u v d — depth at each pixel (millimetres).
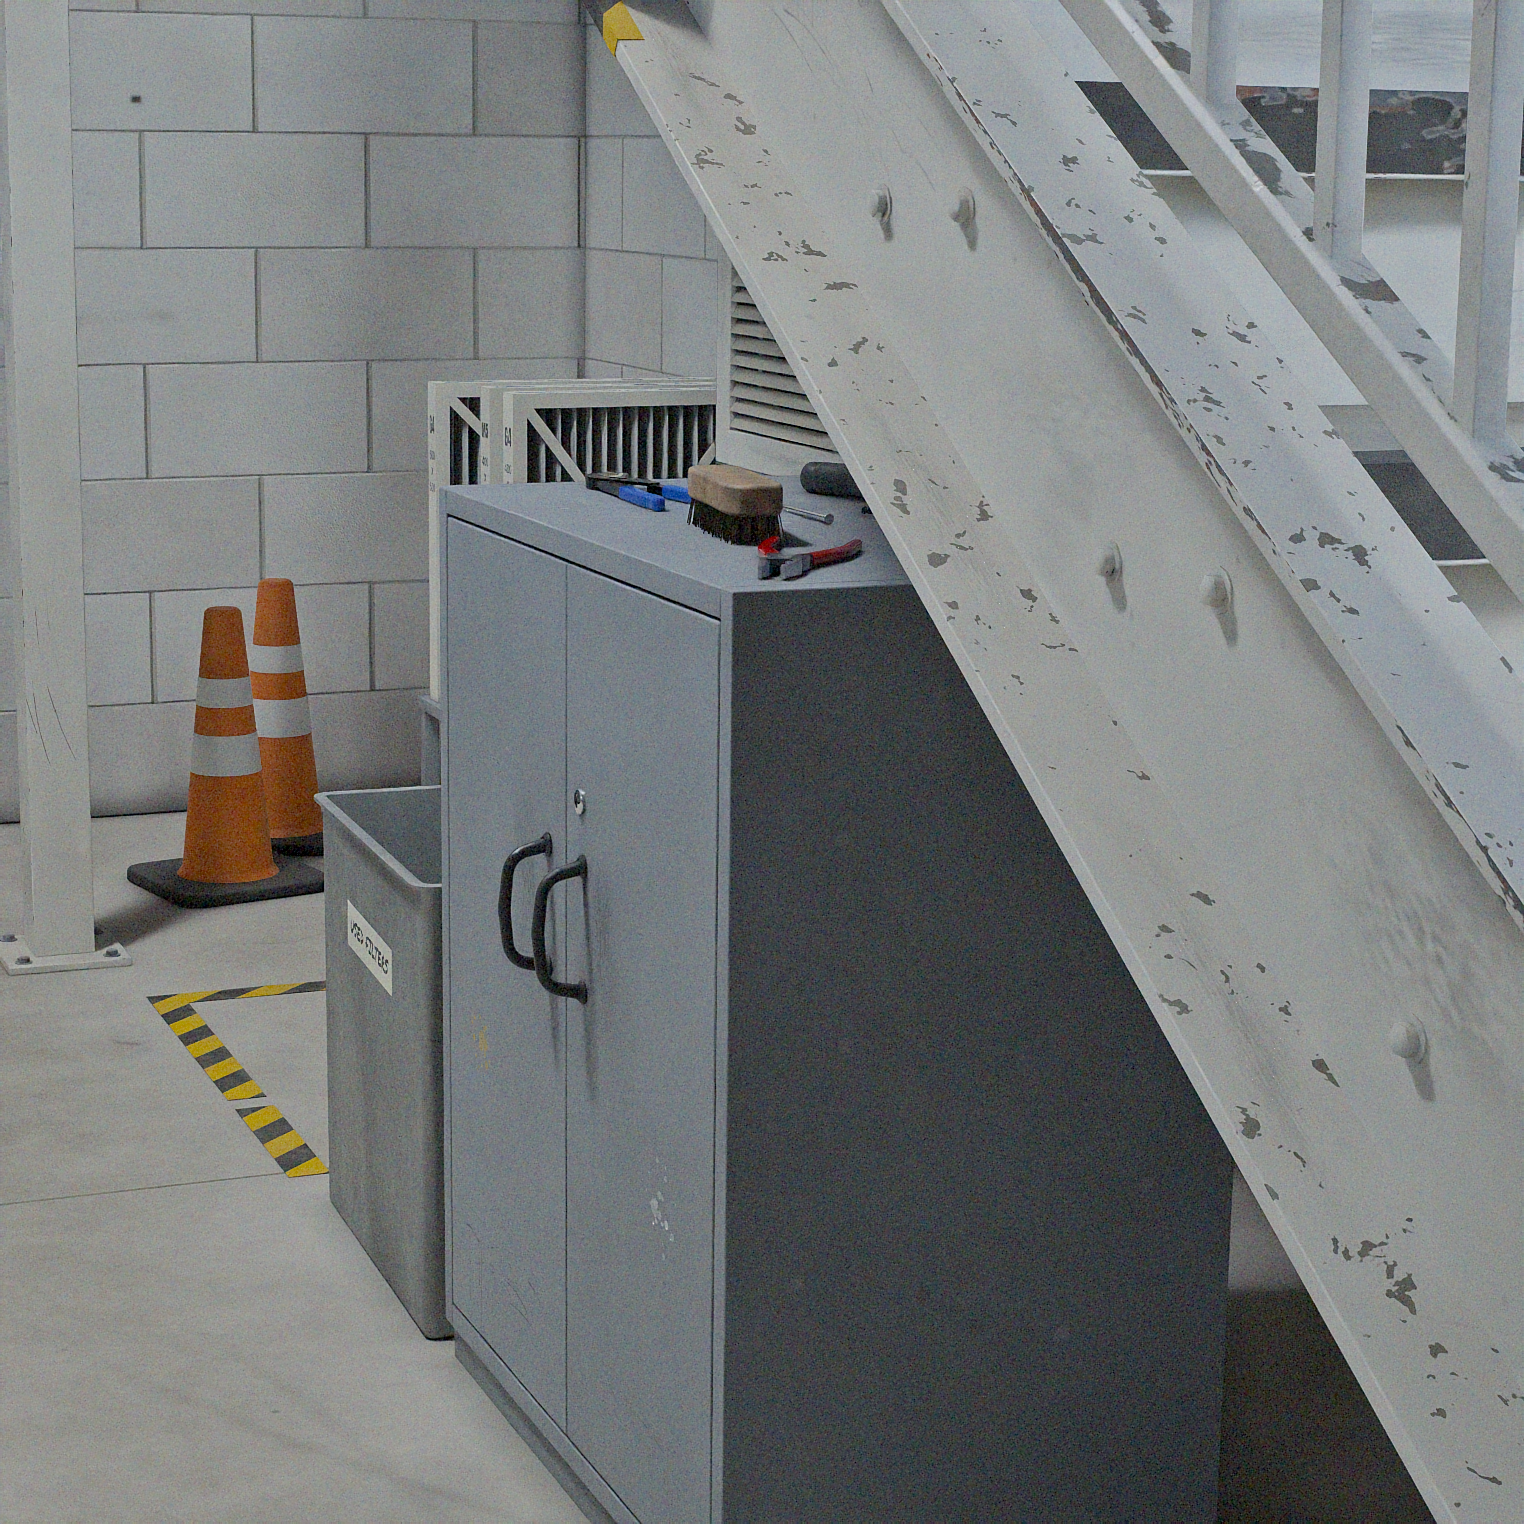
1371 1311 1320
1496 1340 1319
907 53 1777
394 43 5500
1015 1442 2489
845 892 2336
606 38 2051
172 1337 3140
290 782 5324
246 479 5545
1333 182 1310
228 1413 2954
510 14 5572
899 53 1787
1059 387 1632
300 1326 3176
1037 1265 2465
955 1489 2476
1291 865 1449
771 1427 2399
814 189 1912
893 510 1693
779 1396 2396
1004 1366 2471
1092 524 1608
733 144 1960
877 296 1837
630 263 5487
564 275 5704
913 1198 2409
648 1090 2491
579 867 2598
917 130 1771
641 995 2492
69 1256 3364
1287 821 1450
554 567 2627
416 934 3078
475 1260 2983
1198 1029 1431
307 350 5544
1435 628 1301
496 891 2841
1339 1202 1366
